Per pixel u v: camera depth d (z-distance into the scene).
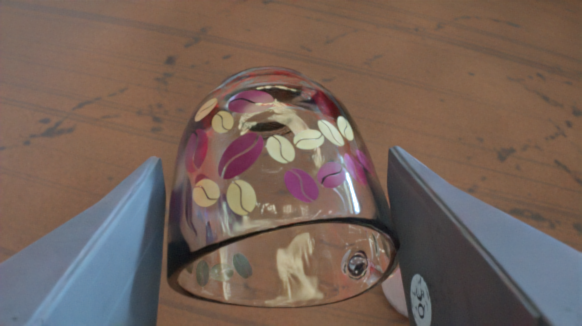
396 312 0.311
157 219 0.111
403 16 0.545
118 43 0.456
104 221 0.083
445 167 0.400
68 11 0.484
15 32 0.453
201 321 0.292
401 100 0.448
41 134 0.372
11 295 0.061
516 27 0.570
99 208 0.088
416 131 0.424
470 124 0.439
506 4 0.606
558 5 0.634
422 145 0.413
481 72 0.495
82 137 0.375
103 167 0.359
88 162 0.360
